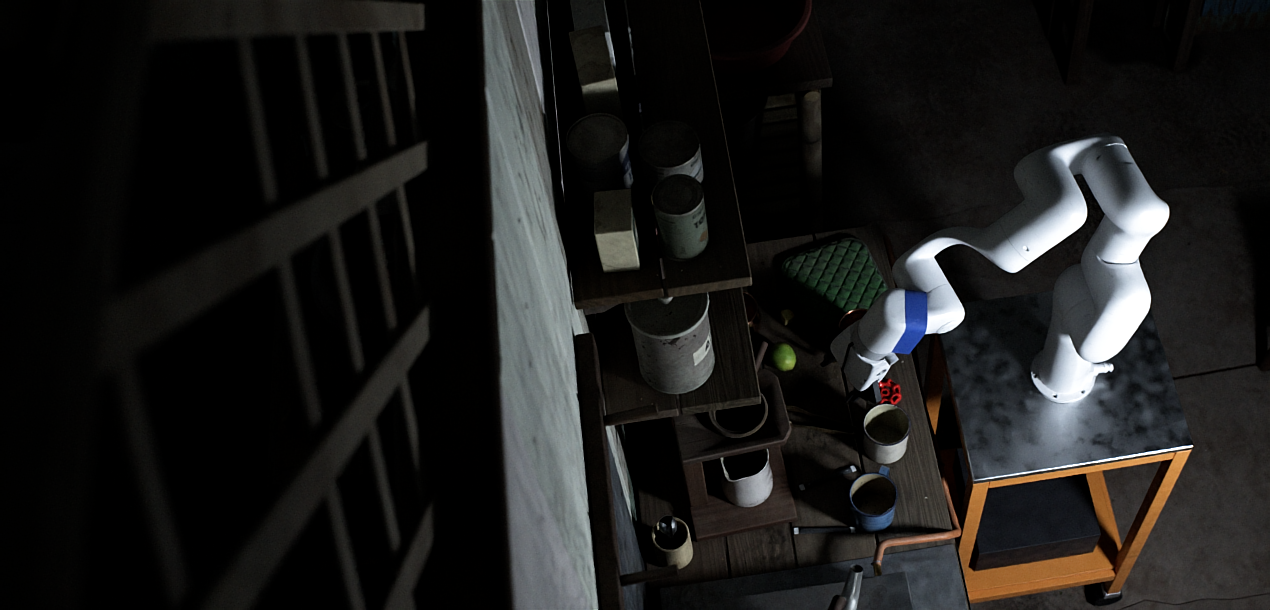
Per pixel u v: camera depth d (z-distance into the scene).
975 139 3.945
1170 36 4.085
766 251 2.837
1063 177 2.058
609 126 1.876
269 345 3.834
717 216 1.900
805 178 3.389
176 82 4.356
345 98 0.935
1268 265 3.596
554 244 1.728
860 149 3.970
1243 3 3.914
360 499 2.837
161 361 3.849
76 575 0.337
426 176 1.181
